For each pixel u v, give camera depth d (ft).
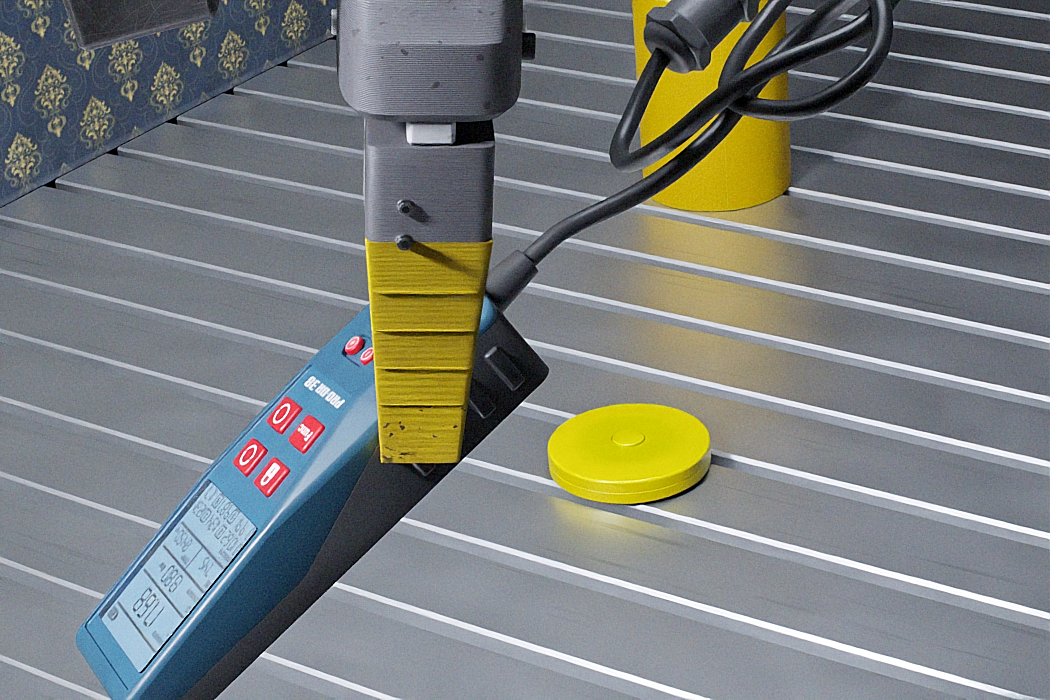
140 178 4.315
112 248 4.061
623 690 2.785
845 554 2.976
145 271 3.934
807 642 2.820
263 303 3.784
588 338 3.582
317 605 2.962
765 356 3.485
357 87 1.573
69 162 4.374
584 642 2.844
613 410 3.277
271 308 3.764
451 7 1.571
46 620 2.973
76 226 4.134
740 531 3.047
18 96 4.226
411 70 1.562
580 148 4.278
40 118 4.286
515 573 2.997
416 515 3.146
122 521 3.212
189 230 4.077
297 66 4.831
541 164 4.223
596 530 3.077
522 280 1.926
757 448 3.239
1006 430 3.229
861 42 4.684
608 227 3.950
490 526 3.106
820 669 2.752
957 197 3.957
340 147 4.378
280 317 3.732
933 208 3.923
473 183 1.608
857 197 3.987
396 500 1.847
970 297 3.610
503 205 4.068
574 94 4.531
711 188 3.957
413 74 1.563
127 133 4.491
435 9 1.570
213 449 3.354
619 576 2.972
